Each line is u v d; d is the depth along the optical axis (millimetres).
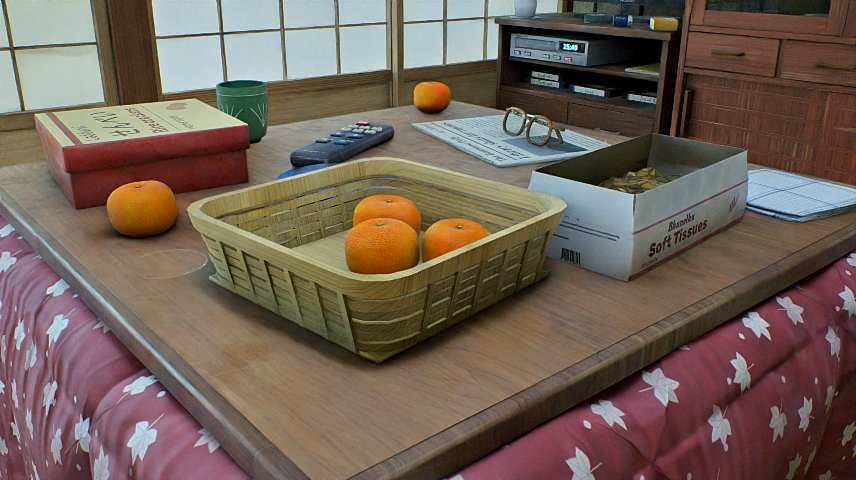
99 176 796
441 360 502
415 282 483
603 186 754
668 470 518
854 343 698
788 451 624
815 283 708
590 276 634
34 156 1933
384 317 490
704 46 2159
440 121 1196
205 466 441
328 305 506
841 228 748
